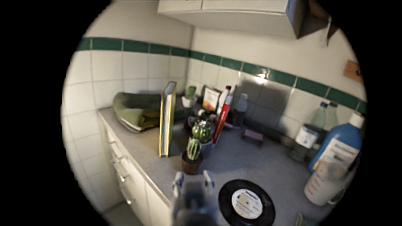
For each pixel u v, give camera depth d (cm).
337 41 47.9
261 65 71.0
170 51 84.7
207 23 70.6
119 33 58.3
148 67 77.8
